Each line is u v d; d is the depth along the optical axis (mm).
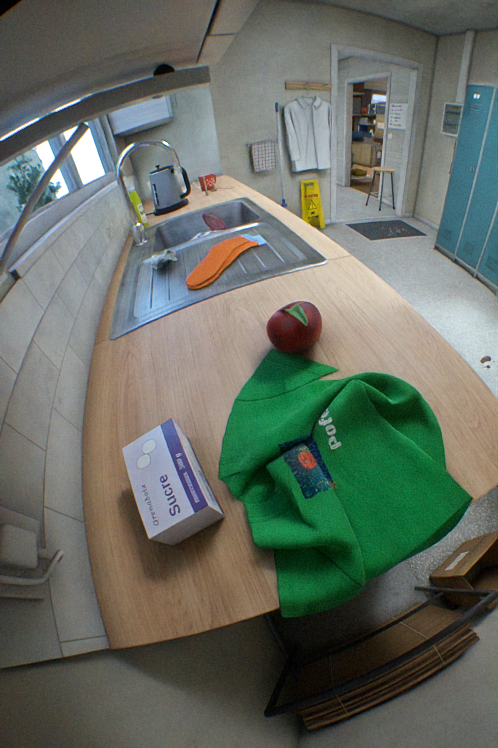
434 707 364
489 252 1897
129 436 334
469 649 542
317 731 425
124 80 111
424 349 410
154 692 198
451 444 325
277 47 979
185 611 223
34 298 253
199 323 453
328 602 242
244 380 381
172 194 876
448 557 1026
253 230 694
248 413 348
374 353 404
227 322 450
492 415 346
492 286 2081
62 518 224
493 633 547
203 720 229
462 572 738
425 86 1510
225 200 935
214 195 1023
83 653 150
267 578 248
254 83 1222
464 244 2104
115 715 126
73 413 324
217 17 60
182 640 338
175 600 228
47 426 251
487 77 1032
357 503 284
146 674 211
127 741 112
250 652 555
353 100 2677
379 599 925
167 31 59
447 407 354
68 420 305
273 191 2242
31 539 143
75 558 215
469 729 246
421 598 914
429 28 884
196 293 505
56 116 93
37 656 98
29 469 196
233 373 388
